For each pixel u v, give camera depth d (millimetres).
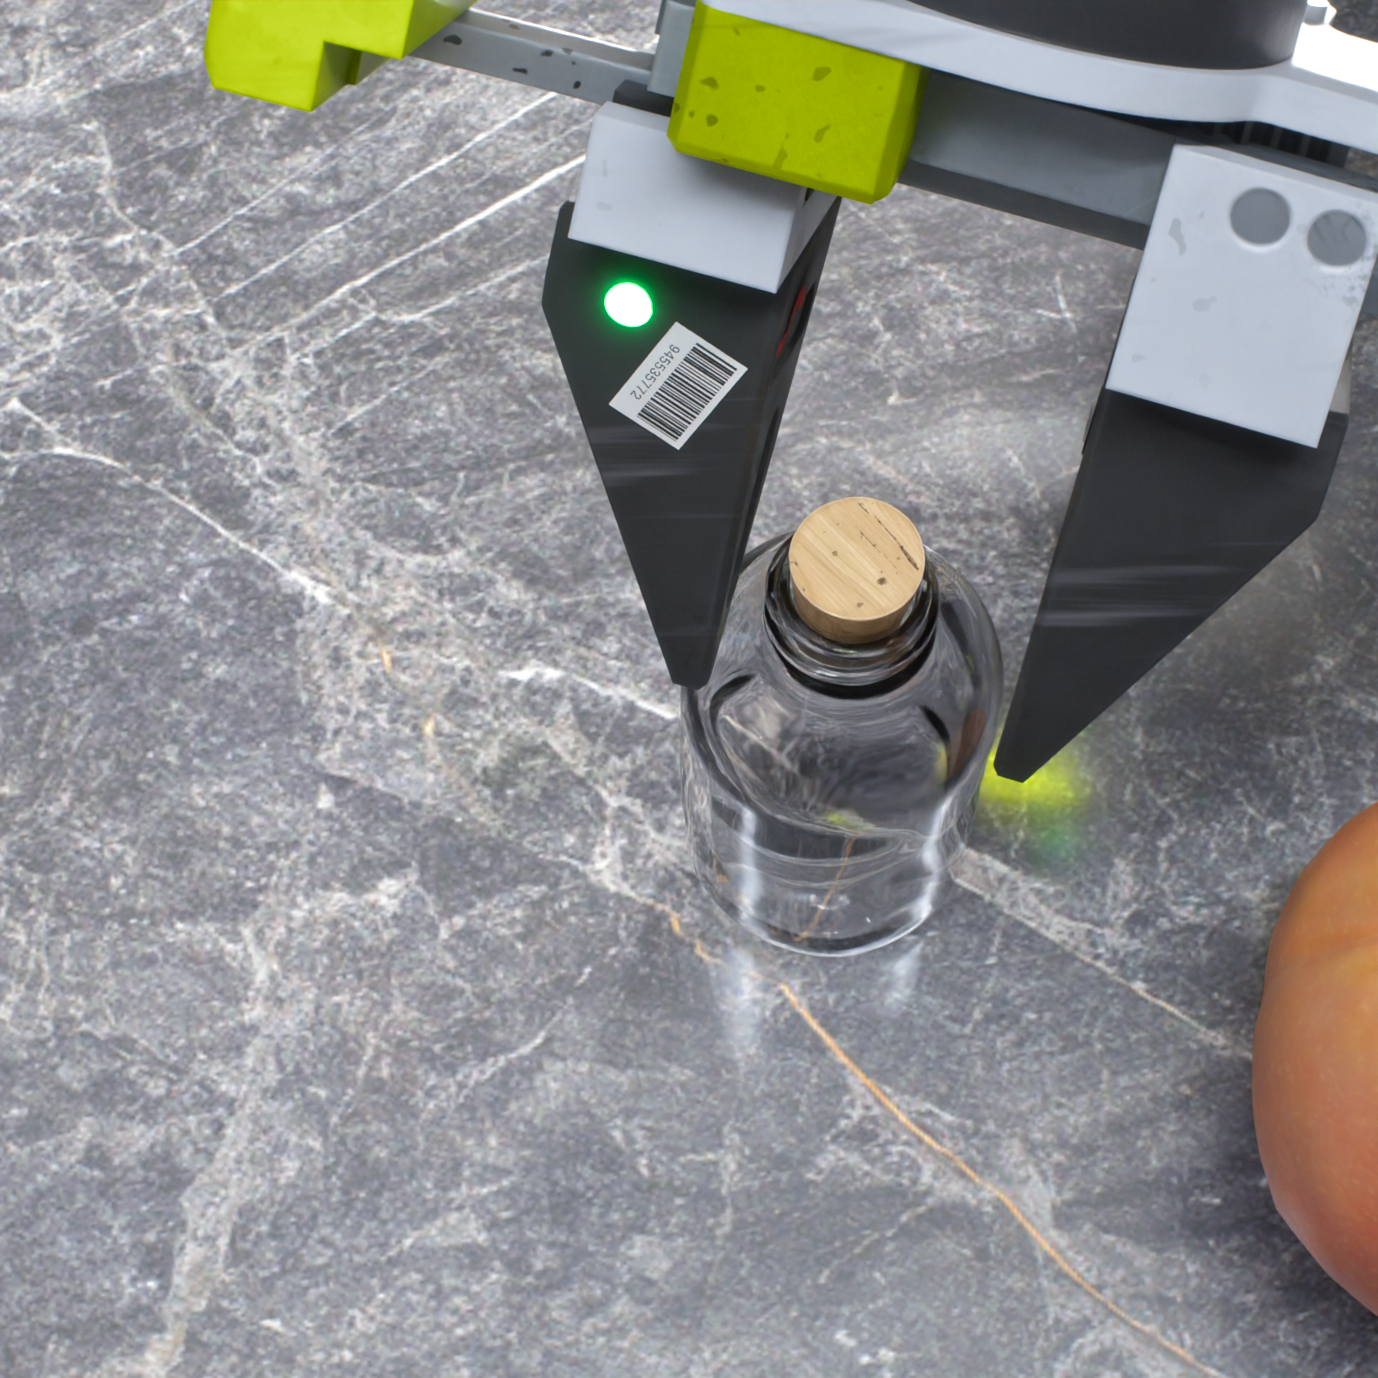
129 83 497
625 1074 441
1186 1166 437
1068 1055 443
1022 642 464
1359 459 475
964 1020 444
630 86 337
